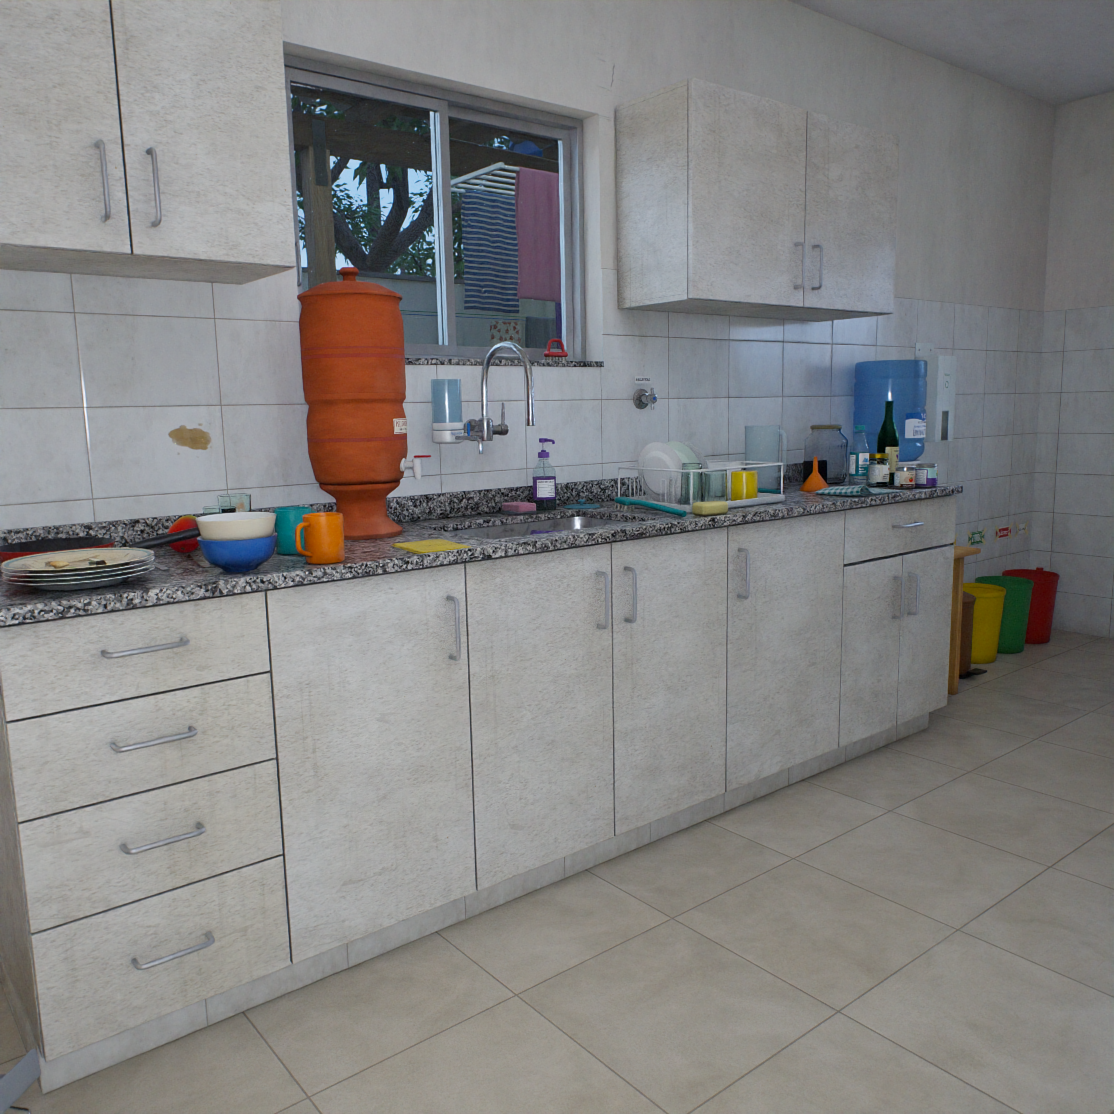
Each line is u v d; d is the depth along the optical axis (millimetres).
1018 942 2071
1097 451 4601
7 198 1655
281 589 1769
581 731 2282
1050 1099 1605
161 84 1789
